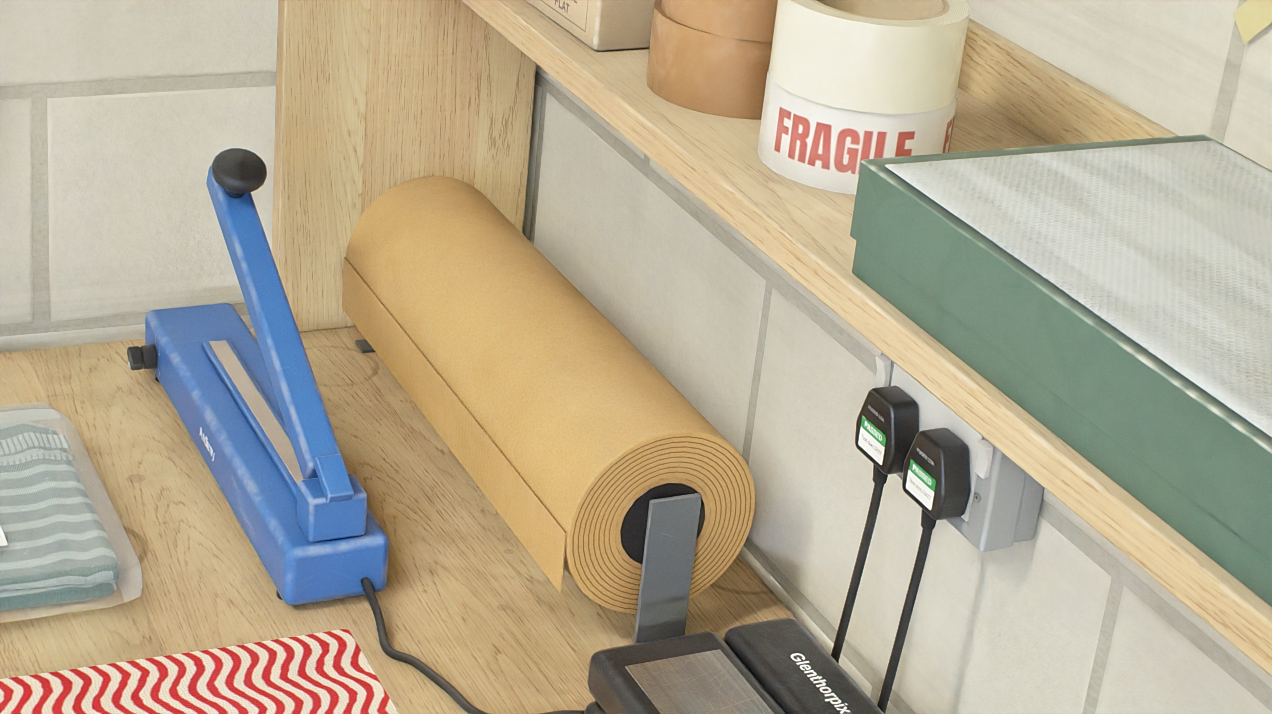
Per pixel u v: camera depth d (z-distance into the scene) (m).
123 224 1.991
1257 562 0.843
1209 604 0.859
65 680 1.510
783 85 1.197
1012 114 1.337
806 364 1.653
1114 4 1.277
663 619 1.600
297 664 1.554
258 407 1.765
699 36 1.280
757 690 1.434
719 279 1.769
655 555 1.571
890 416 1.422
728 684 1.436
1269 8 1.156
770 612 1.680
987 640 1.468
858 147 1.186
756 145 1.254
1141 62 1.261
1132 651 1.325
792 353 1.671
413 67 1.975
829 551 1.650
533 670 1.578
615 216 1.937
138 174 1.977
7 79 1.889
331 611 1.622
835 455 1.627
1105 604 1.347
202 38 1.948
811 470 1.662
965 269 0.999
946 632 1.513
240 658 1.554
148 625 1.582
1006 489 1.369
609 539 1.568
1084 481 0.925
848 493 1.615
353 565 1.613
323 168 1.981
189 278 2.042
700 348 1.812
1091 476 0.924
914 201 1.032
